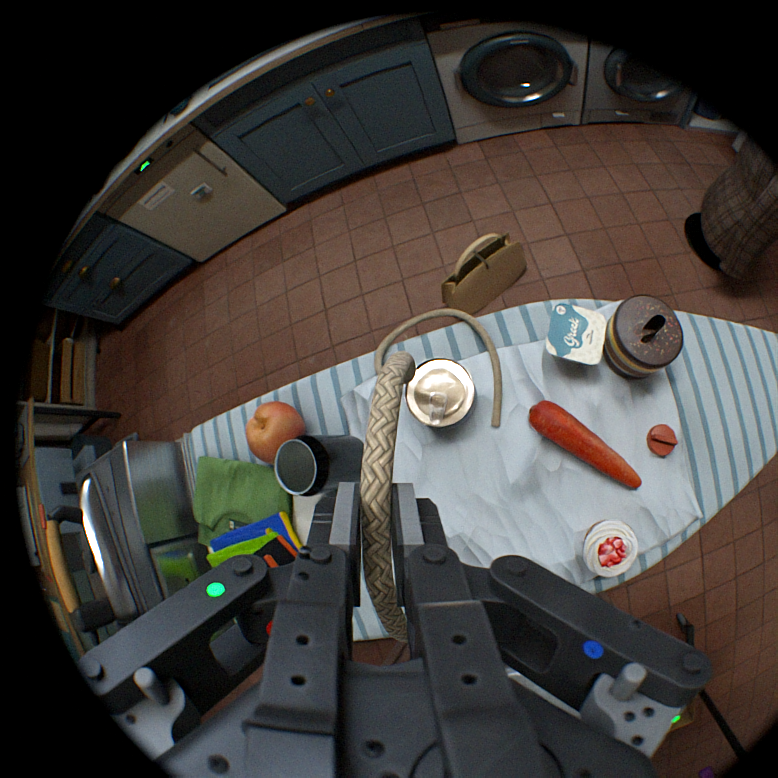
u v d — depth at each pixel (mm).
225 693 66
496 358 467
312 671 52
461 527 485
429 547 95
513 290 1363
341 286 1474
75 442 1533
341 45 640
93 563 386
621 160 1275
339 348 1473
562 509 465
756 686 1142
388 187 1450
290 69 677
